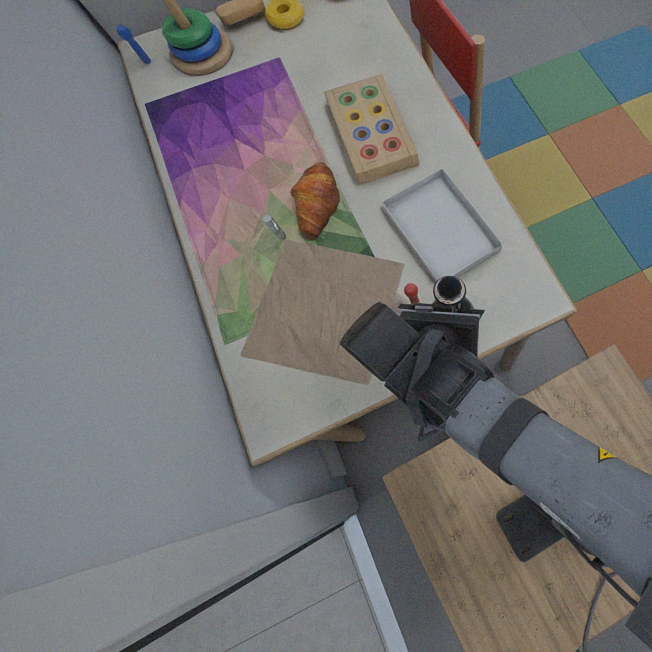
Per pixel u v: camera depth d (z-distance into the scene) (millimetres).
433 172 706
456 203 710
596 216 1302
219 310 656
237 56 818
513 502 583
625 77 1470
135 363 498
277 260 680
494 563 567
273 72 803
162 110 778
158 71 808
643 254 1261
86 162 592
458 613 550
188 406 562
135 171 726
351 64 809
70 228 495
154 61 816
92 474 374
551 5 1586
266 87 792
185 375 589
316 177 677
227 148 750
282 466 758
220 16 806
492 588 558
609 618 547
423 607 992
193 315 692
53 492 333
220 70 807
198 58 780
